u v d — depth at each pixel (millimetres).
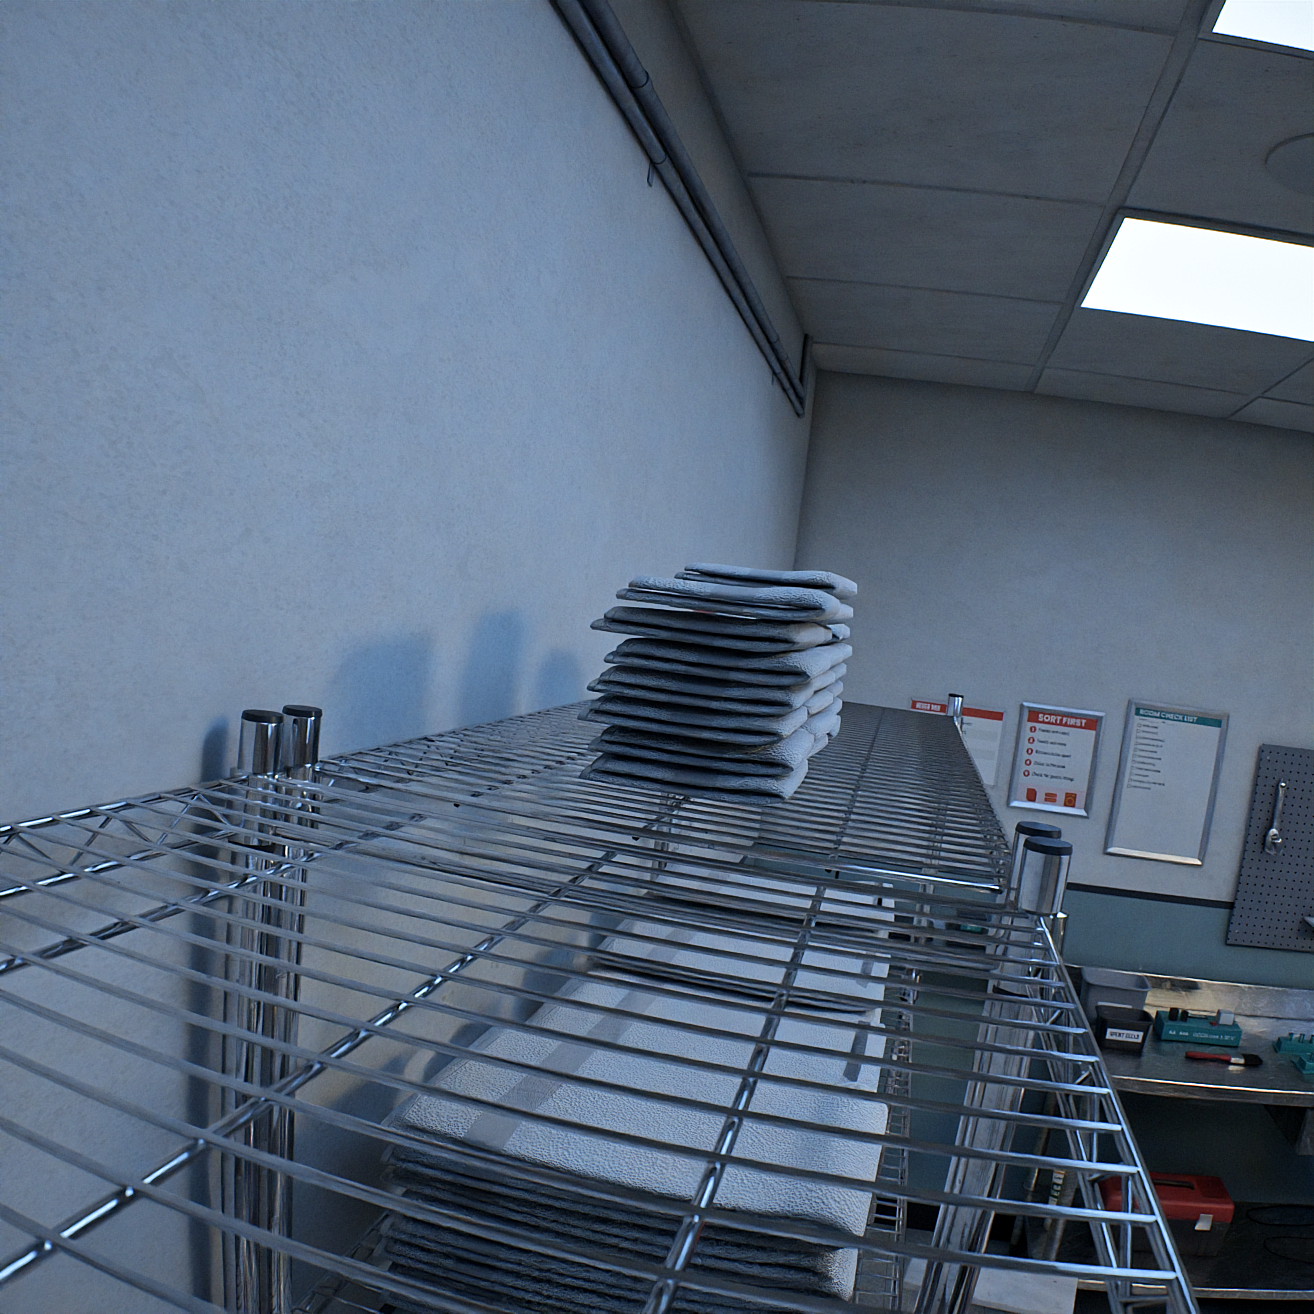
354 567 771
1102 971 3065
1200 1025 2828
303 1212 779
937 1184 3323
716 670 741
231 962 619
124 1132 558
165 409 544
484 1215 735
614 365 1317
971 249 2088
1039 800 3265
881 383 3378
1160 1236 219
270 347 630
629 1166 710
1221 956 3135
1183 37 1163
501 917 1171
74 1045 515
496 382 975
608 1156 718
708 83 1543
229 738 642
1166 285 2052
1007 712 3293
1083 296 2220
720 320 1885
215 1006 649
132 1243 563
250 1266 628
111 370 498
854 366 3283
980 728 3306
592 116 1112
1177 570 3179
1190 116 1352
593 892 482
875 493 3383
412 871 472
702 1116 797
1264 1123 3086
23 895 438
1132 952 3199
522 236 982
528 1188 714
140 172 489
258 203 591
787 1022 1087
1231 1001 3088
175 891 601
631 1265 200
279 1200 669
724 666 744
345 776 661
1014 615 3289
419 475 852
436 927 996
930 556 3346
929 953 541
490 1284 722
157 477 546
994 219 1906
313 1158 791
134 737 553
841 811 757
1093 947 3227
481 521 986
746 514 2414
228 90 541
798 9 1279
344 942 818
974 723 3310
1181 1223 2728
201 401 573
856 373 3375
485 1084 803
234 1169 622
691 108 1504
